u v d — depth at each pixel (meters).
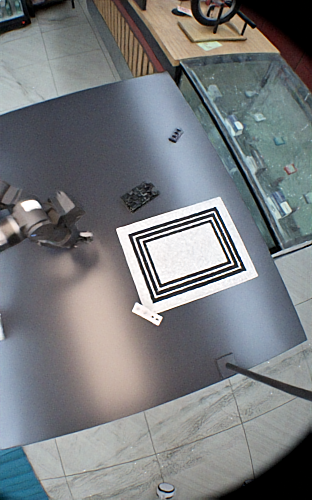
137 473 1.329
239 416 1.406
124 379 0.713
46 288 0.801
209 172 0.911
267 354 0.715
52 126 0.999
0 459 1.352
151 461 1.349
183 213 0.860
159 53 1.251
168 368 0.718
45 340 0.753
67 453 1.378
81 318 0.769
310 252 1.703
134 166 0.928
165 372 0.714
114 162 0.936
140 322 0.760
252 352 0.720
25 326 0.767
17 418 0.685
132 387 0.705
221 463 1.320
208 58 1.085
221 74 1.230
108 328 0.758
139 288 0.787
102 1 1.863
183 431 1.397
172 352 0.731
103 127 0.988
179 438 1.386
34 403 0.698
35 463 1.360
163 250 0.822
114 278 0.803
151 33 1.254
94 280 0.804
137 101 1.027
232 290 0.779
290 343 0.721
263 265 0.800
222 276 0.790
